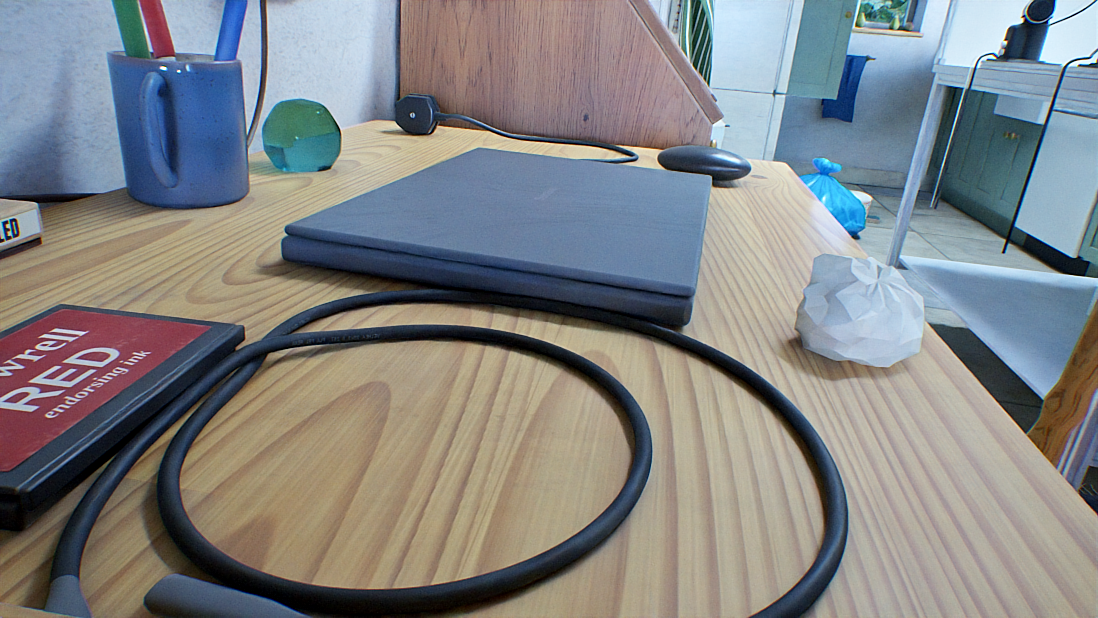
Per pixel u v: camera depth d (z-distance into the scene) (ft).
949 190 15.804
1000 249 12.097
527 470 0.757
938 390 1.023
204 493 0.679
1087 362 1.736
